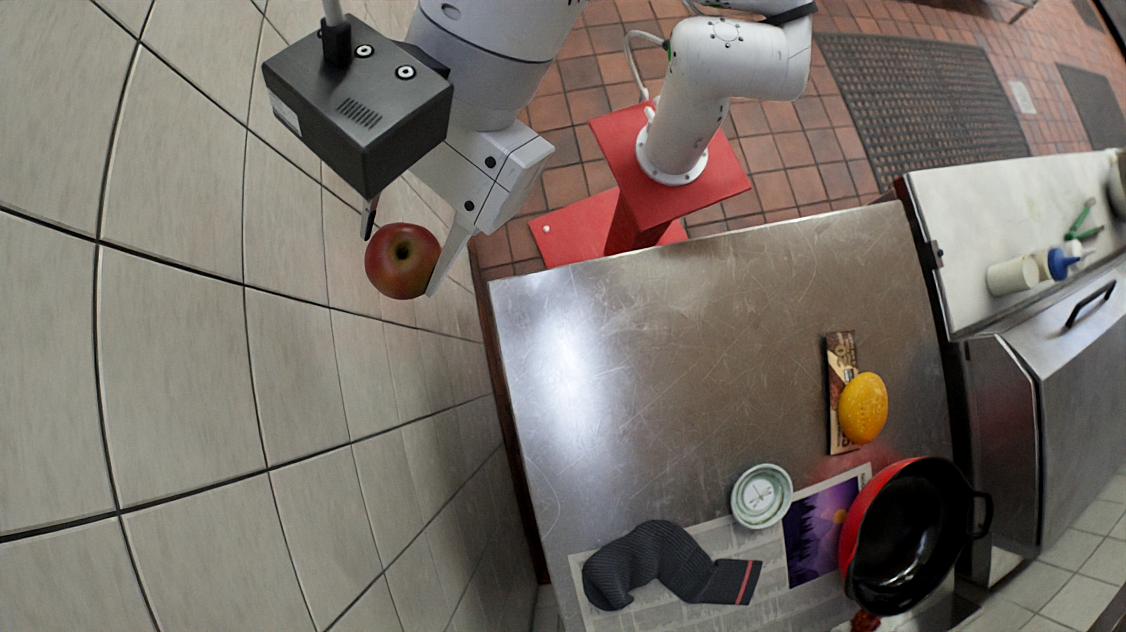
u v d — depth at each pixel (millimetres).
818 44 1720
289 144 421
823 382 602
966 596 553
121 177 186
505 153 216
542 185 1609
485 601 728
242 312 309
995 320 617
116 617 107
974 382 551
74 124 141
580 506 578
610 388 603
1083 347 419
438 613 517
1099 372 410
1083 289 505
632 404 600
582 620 549
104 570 115
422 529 576
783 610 545
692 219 1586
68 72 129
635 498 579
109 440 151
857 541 468
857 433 543
